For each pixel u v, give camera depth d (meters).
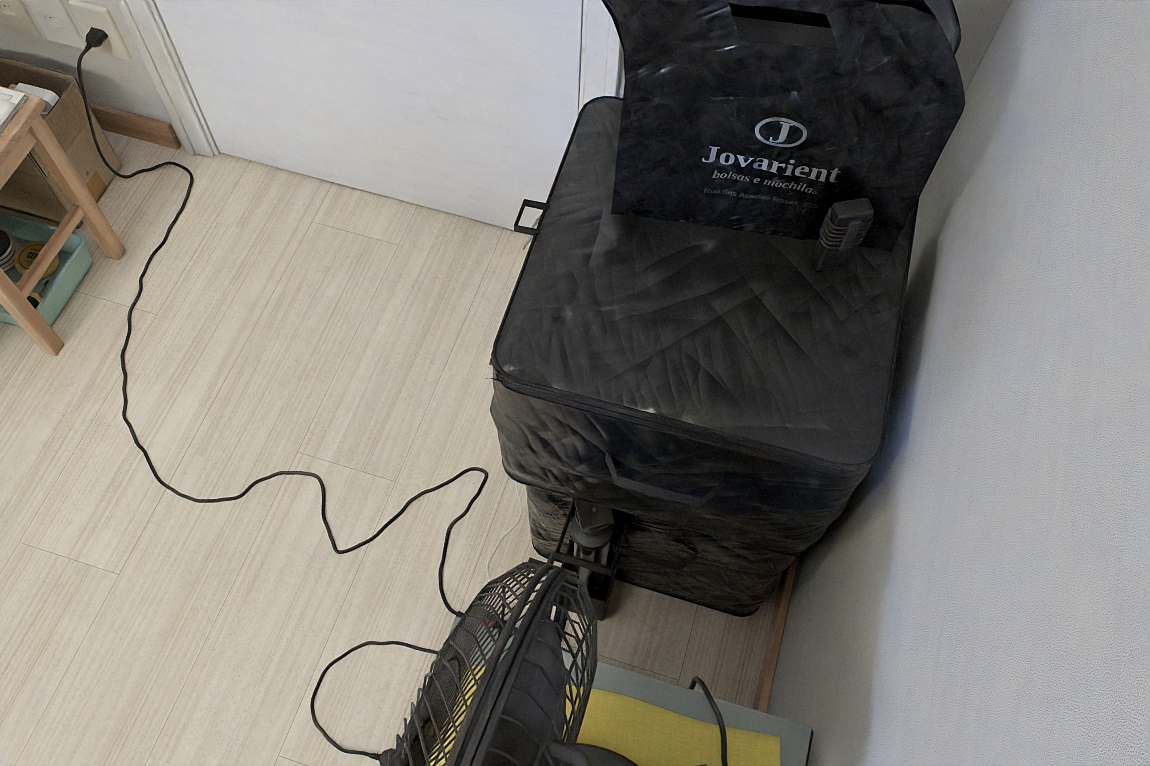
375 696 1.611
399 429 1.839
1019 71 1.076
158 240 2.028
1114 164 0.706
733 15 1.019
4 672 1.615
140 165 2.119
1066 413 0.664
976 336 0.945
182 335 1.923
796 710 1.314
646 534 1.475
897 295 1.140
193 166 2.122
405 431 1.838
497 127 1.794
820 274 1.150
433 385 1.885
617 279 1.136
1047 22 1.014
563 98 1.681
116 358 1.895
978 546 0.767
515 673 0.607
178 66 1.915
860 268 1.155
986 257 0.992
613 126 1.247
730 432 1.052
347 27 1.690
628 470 1.199
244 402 1.858
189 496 1.760
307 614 1.672
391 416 1.852
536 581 0.688
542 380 1.072
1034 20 1.074
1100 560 0.553
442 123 1.830
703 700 1.076
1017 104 1.043
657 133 1.056
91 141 1.997
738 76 0.976
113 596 1.678
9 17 1.930
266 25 1.746
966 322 0.998
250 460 1.802
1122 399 0.583
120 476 1.781
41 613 1.661
